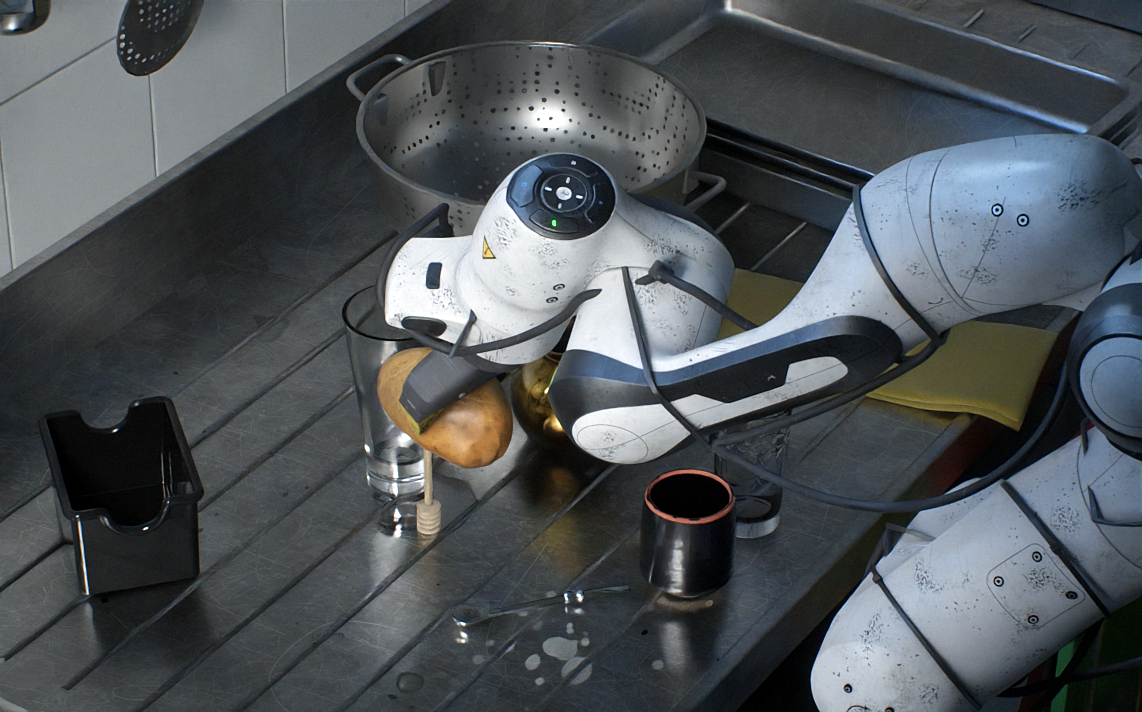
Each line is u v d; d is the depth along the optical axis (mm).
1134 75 3340
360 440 2742
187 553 2547
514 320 2114
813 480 2703
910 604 2014
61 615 2523
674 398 2006
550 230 2023
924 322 1938
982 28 3426
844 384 1972
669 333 2043
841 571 2615
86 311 2833
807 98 3206
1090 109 3142
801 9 3301
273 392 2802
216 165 2935
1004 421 2767
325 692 2450
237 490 2675
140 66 2652
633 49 3242
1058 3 3461
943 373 2827
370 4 3110
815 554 2613
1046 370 2905
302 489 2678
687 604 2553
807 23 3302
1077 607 1983
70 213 2798
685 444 2052
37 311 2769
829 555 2603
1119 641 3039
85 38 2733
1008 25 3433
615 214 2038
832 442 2752
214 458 2715
